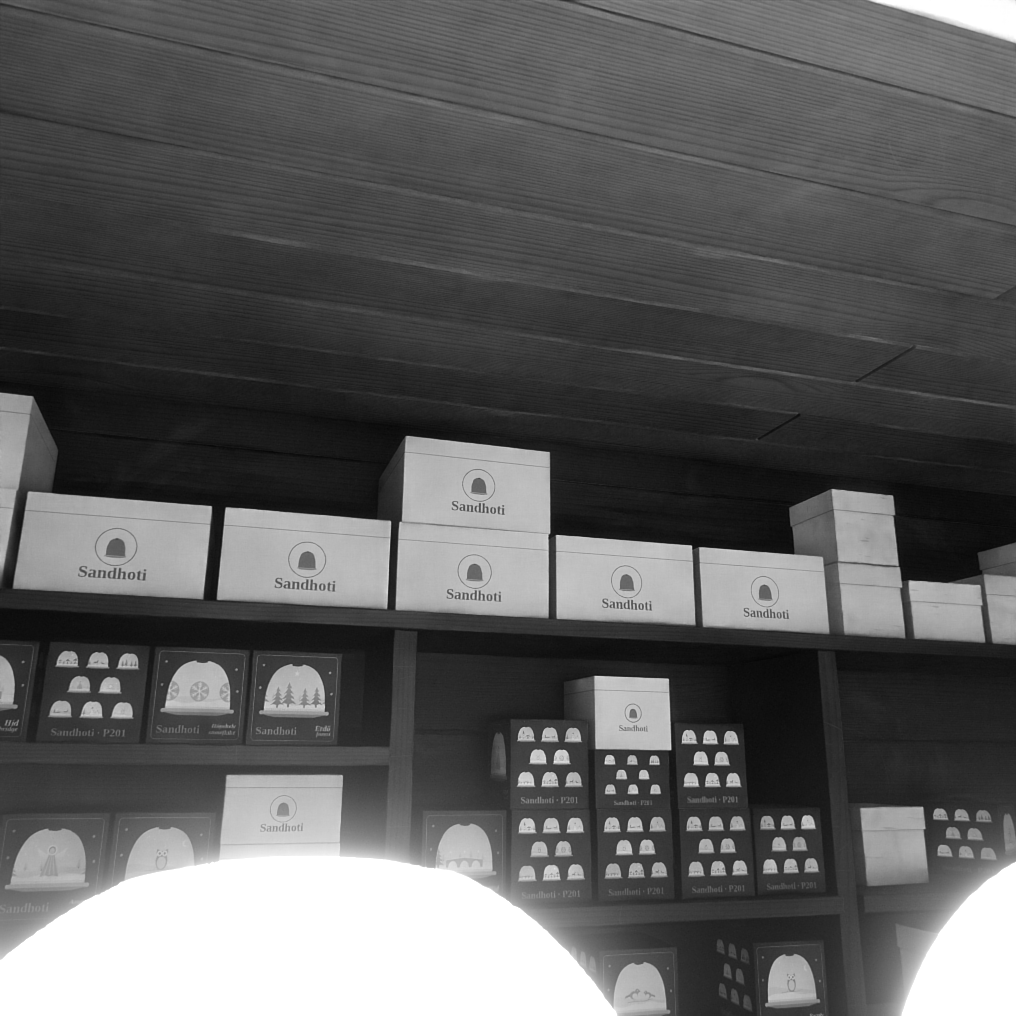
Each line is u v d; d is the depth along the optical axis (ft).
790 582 4.198
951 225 2.856
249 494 4.332
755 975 3.693
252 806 3.281
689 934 4.415
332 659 3.526
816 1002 3.737
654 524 4.942
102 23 2.098
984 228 2.870
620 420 4.527
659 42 2.138
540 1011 0.279
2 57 2.204
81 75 2.260
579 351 3.765
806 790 4.122
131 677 3.303
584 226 2.882
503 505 3.870
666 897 3.670
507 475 3.912
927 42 2.131
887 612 4.336
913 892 3.940
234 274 3.188
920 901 3.918
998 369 3.898
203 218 2.857
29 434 3.428
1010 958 0.418
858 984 3.778
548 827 3.601
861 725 5.002
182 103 2.354
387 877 0.364
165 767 3.922
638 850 3.686
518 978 0.287
